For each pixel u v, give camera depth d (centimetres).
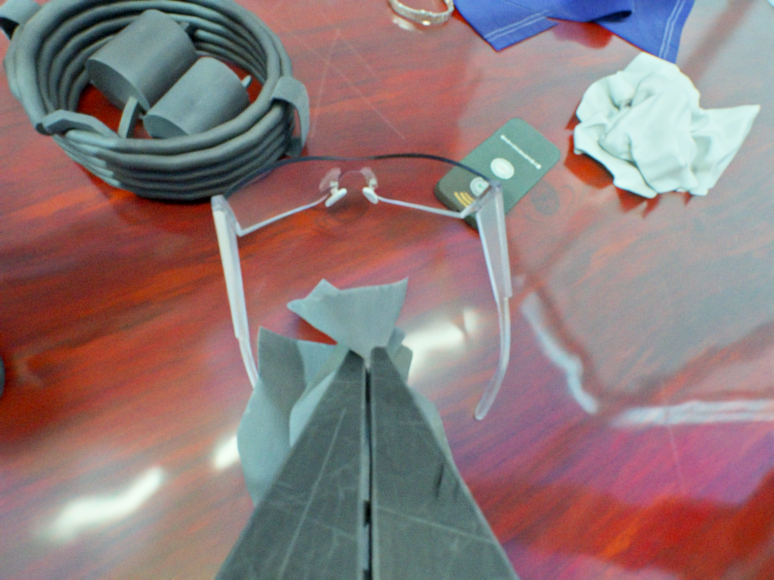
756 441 22.4
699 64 38.4
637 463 20.4
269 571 5.5
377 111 26.7
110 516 15.1
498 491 18.4
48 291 17.8
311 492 6.7
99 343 17.4
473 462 18.7
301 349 19.0
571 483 19.3
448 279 22.5
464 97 29.2
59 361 16.8
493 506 18.1
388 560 5.7
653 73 27.4
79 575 14.2
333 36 28.9
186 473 16.1
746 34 43.2
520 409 20.3
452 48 31.3
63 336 17.2
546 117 30.2
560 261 24.8
